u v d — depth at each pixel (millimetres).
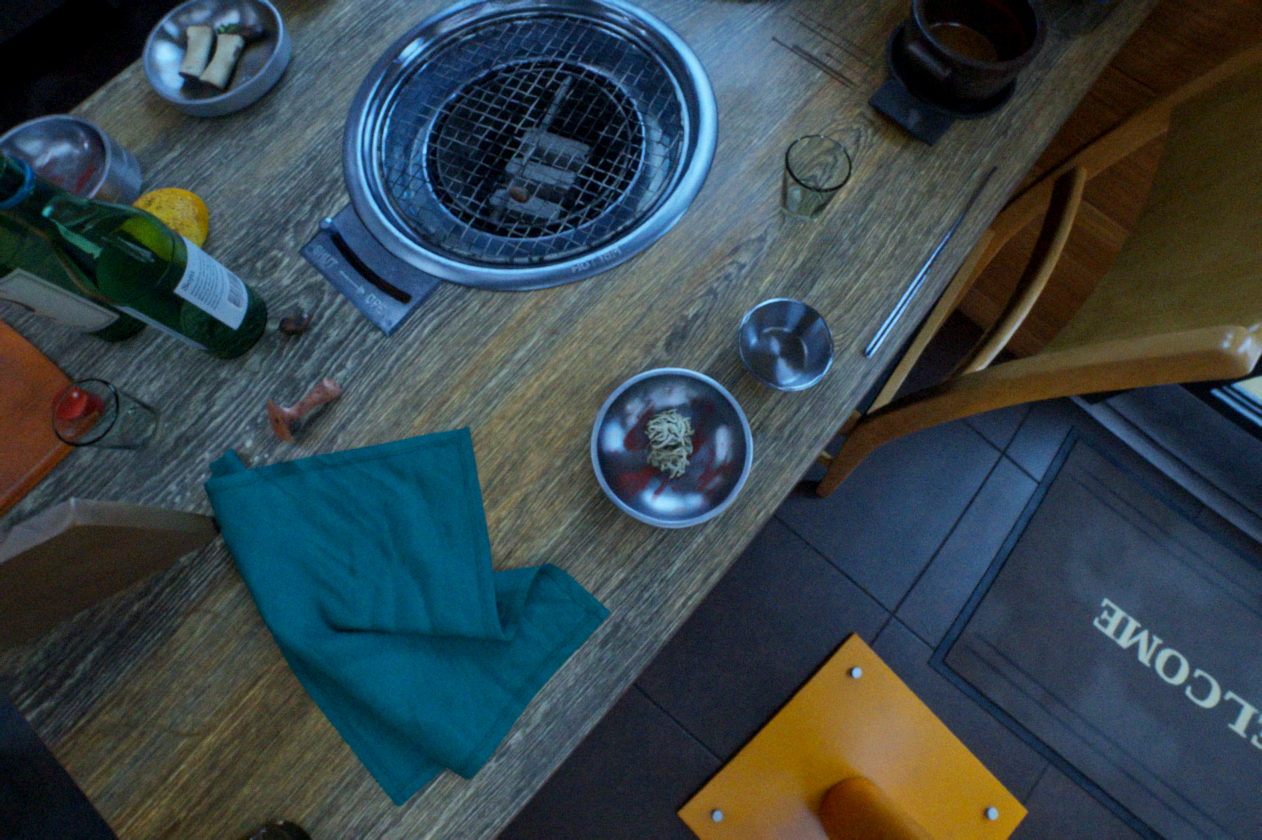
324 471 449
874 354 466
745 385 462
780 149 514
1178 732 1022
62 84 1445
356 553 432
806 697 1051
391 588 421
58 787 565
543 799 1025
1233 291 387
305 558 427
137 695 410
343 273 489
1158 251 492
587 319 477
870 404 815
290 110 537
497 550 434
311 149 524
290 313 483
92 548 349
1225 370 347
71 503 321
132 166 504
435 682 404
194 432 459
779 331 471
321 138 527
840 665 1063
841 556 1124
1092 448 1162
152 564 416
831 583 1112
